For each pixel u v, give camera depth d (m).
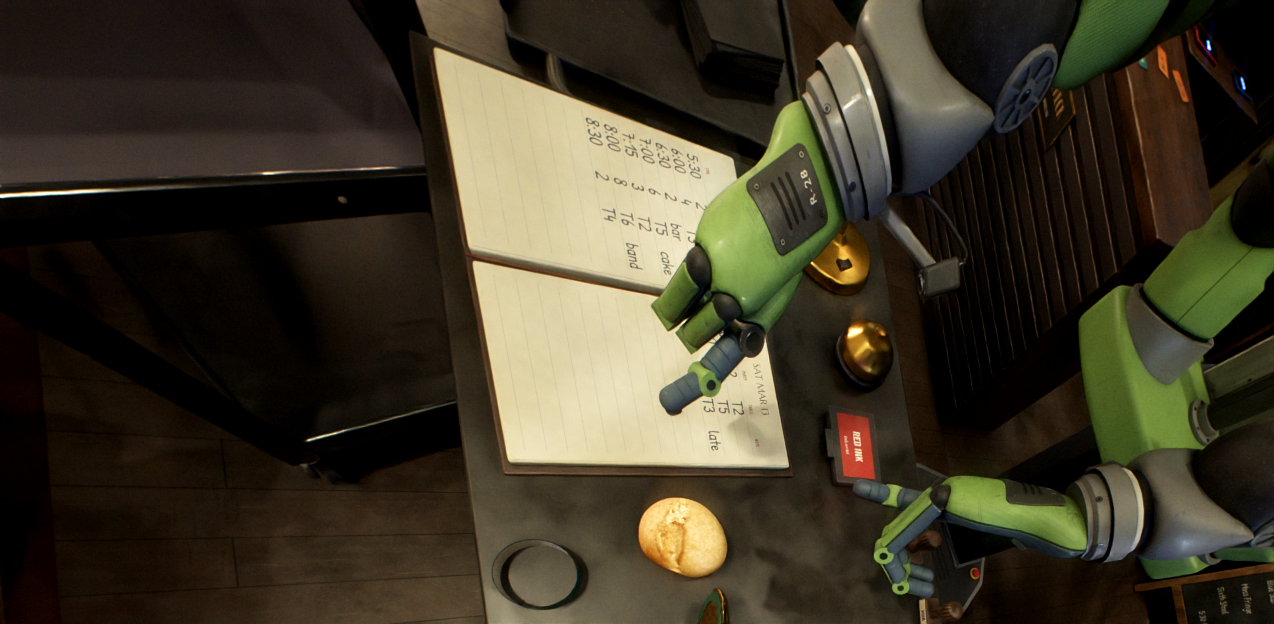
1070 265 1.250
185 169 0.467
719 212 0.211
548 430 0.380
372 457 1.001
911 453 0.598
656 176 0.445
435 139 0.375
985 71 0.191
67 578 0.789
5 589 0.755
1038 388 1.697
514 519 0.374
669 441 0.429
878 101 0.197
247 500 0.902
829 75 0.191
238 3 0.500
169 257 0.759
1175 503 0.229
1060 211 1.256
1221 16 1.561
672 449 0.429
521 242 0.381
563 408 0.387
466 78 0.374
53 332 0.501
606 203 0.419
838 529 0.529
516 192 0.383
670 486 0.439
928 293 0.270
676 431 0.433
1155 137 1.089
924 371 1.868
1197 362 0.757
